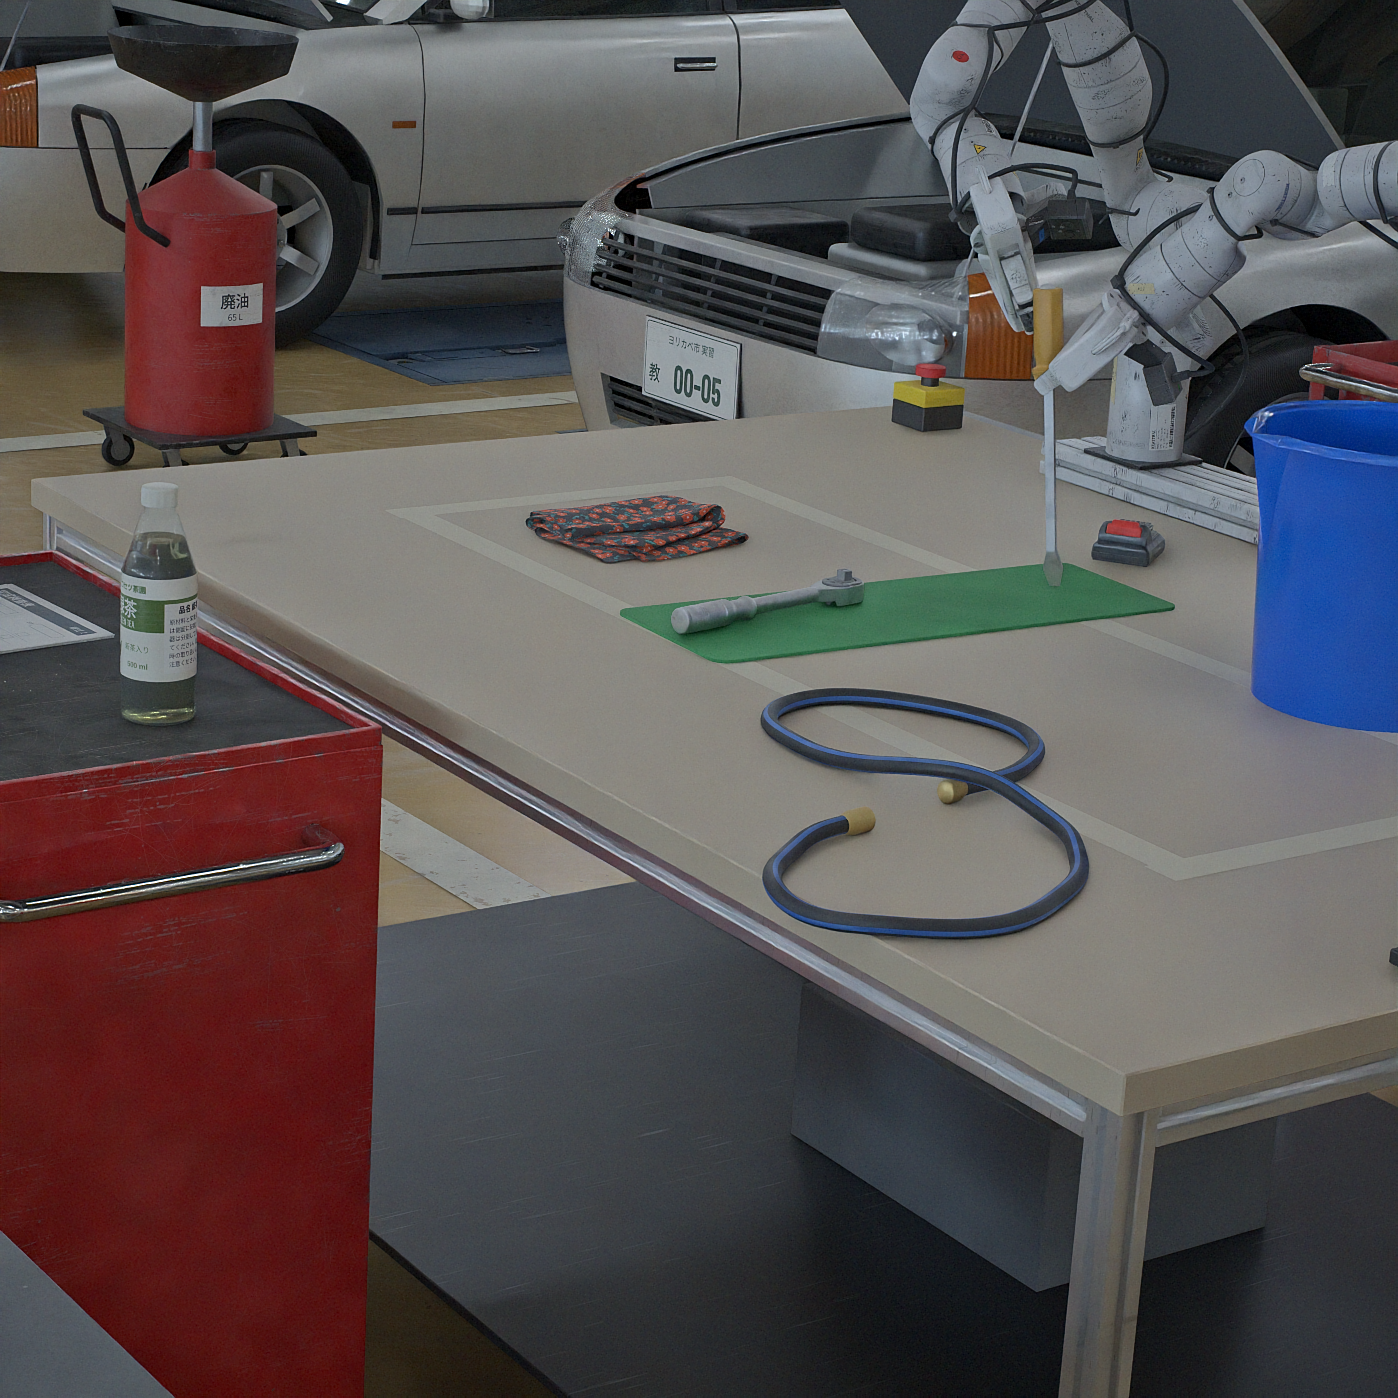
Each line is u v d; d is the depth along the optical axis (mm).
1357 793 2812
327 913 2833
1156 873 2580
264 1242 2888
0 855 2627
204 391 7194
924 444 4114
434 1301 3614
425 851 5039
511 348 9202
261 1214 2878
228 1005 2797
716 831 2618
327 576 3320
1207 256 3104
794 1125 3543
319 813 2799
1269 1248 3344
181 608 2787
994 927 2413
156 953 2740
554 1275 3195
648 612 3242
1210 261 3106
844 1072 3451
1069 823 2641
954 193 3313
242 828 2757
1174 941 2434
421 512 3608
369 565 3372
